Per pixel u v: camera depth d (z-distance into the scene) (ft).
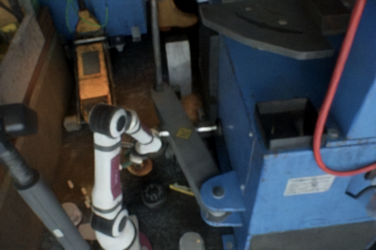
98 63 5.298
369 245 3.332
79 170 4.391
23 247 3.311
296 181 2.232
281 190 2.308
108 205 2.567
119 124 2.317
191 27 6.847
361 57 1.698
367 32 1.626
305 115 2.153
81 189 4.178
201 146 3.388
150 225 3.784
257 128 2.114
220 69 3.307
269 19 2.496
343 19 2.276
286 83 2.412
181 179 4.206
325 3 2.384
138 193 4.093
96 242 3.017
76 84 5.170
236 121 2.751
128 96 5.404
